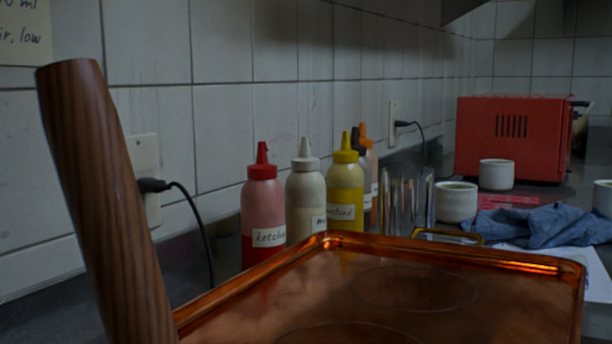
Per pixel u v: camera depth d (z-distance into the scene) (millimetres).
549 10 2319
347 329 476
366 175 976
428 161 1841
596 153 2093
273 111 976
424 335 464
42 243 588
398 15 1512
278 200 769
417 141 1762
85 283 622
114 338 161
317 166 834
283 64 994
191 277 788
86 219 159
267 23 937
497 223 996
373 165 1073
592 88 2295
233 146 878
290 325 484
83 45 612
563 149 1443
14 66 543
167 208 754
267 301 535
